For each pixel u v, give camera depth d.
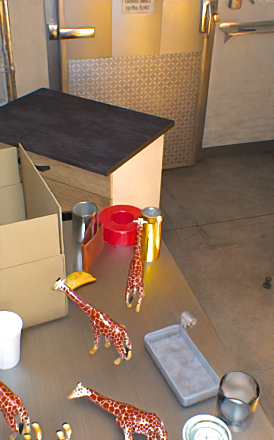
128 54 3.292
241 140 4.035
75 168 2.203
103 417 1.082
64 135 2.333
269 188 3.676
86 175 2.189
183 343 1.252
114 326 1.153
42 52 3.233
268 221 3.327
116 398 1.122
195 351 1.215
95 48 3.210
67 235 1.614
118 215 1.639
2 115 2.502
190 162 3.880
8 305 1.221
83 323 1.304
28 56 3.221
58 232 1.173
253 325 2.560
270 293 2.758
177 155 3.810
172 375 1.172
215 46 3.547
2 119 2.463
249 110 3.907
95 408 1.100
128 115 2.541
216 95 3.756
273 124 4.041
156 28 3.253
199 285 2.797
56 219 1.151
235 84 3.752
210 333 1.287
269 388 2.250
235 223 3.299
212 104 3.786
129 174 2.260
